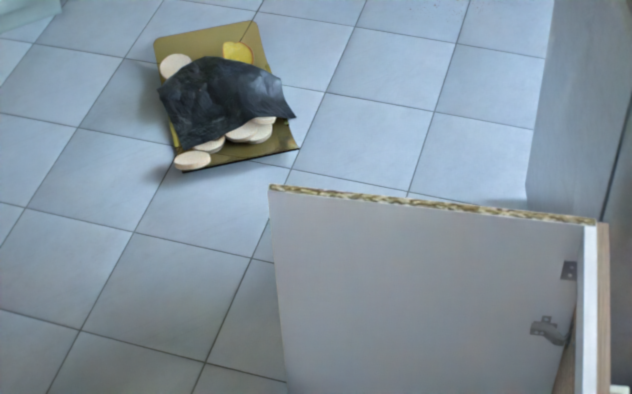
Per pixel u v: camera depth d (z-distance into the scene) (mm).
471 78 2743
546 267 1370
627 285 1660
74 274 2318
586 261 1255
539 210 2209
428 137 2589
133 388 2101
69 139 2632
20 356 2163
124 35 2927
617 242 1603
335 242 1410
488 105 2666
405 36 2877
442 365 1588
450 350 1553
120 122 2669
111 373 2128
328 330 1571
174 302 2254
